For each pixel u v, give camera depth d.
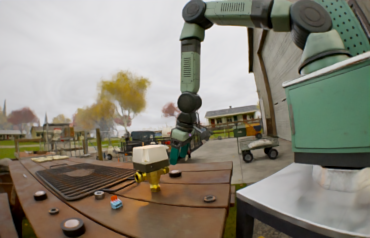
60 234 0.145
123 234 0.202
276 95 5.287
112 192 0.384
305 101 0.221
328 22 0.159
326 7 0.193
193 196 0.359
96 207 0.291
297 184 0.237
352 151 0.122
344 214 0.079
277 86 4.952
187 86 0.472
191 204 0.315
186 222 0.240
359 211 0.057
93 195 0.366
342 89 0.139
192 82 0.462
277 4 0.240
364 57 0.081
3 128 28.107
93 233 0.182
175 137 0.495
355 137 0.116
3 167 1.719
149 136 10.916
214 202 0.309
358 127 0.111
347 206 0.087
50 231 0.140
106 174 0.609
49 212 0.198
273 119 5.962
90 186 0.424
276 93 5.242
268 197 0.231
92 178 0.529
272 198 0.222
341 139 0.145
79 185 0.441
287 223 0.153
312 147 0.208
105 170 0.673
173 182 0.491
